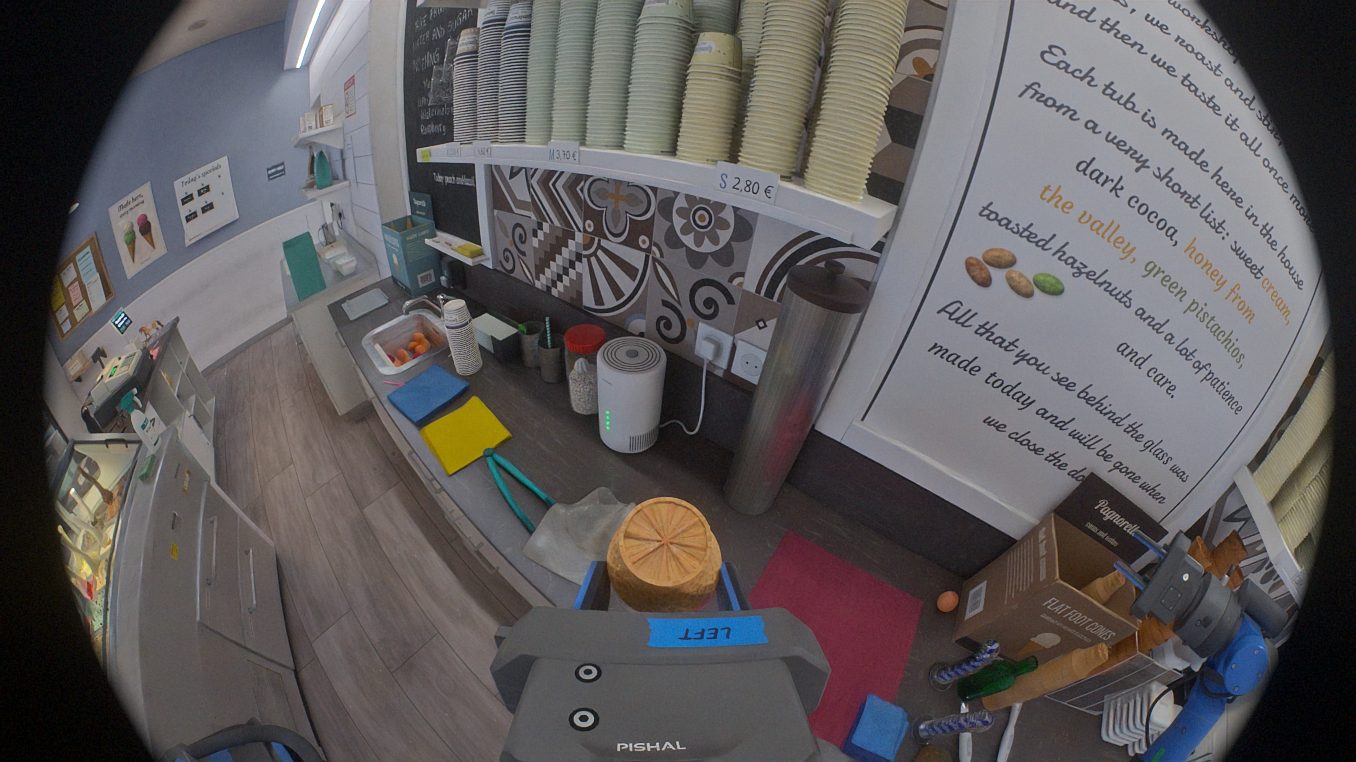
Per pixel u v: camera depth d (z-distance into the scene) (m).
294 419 1.722
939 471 0.604
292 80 1.303
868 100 0.264
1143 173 0.189
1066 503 0.448
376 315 1.181
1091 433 0.396
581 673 0.090
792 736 0.069
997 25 0.217
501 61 0.451
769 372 0.576
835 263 0.472
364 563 1.246
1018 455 0.504
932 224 0.427
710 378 0.832
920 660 0.537
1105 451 0.385
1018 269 0.388
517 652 0.095
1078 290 0.338
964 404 0.535
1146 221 0.217
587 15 0.347
